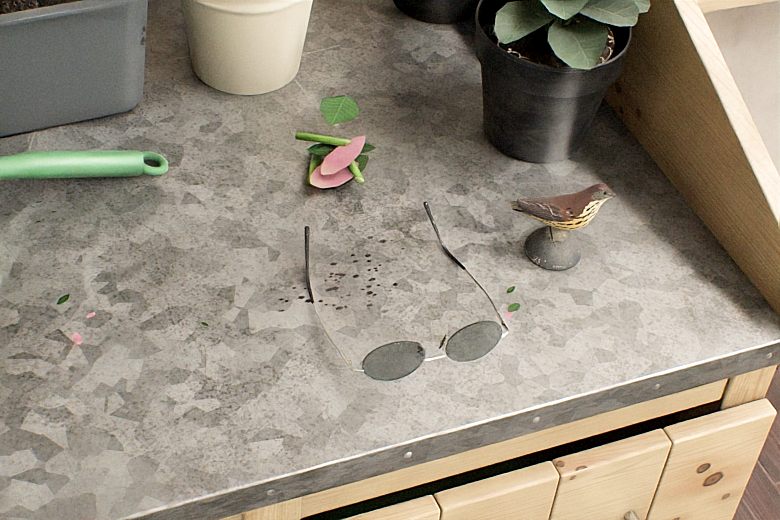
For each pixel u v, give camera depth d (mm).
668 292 1072
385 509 1020
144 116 1178
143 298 1023
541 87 1095
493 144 1183
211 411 950
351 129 1187
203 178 1126
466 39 1299
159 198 1104
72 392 953
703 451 1115
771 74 1820
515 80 1100
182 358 983
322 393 970
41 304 1010
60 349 980
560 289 1065
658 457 1094
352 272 1060
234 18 1141
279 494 928
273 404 959
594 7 1088
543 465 1061
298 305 1030
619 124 1223
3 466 903
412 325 1025
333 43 1277
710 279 1086
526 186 1151
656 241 1114
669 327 1044
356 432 947
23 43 1080
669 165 1167
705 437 1101
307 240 1049
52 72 1112
